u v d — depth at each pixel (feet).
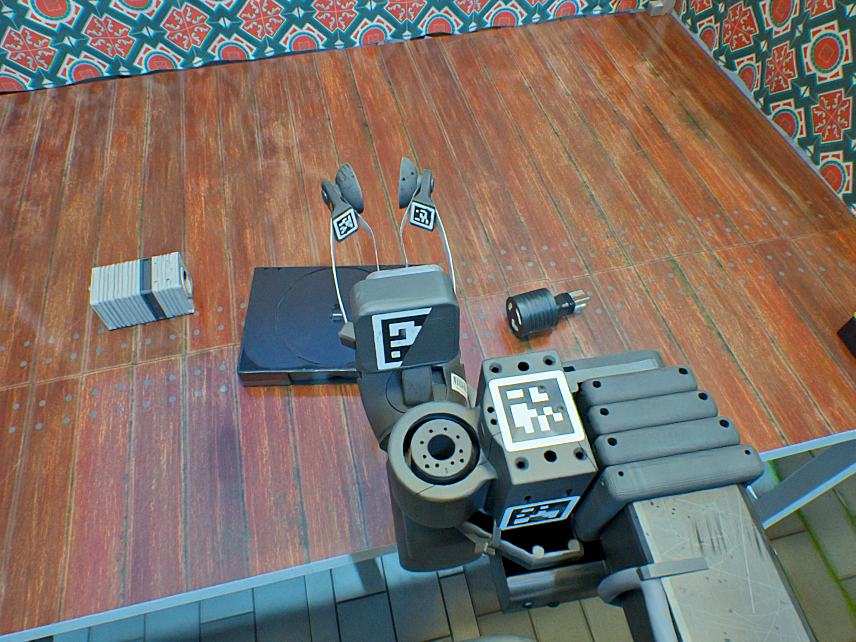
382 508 1.751
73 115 2.826
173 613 3.671
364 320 0.949
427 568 1.025
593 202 2.485
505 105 2.867
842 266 2.286
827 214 2.447
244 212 2.451
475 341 2.087
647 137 2.730
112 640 3.583
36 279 2.248
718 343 2.082
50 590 1.619
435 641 3.582
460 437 0.806
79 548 1.683
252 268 2.279
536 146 2.692
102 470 1.816
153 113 2.833
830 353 2.058
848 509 4.036
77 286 2.229
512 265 2.287
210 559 1.667
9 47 2.768
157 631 3.612
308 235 2.377
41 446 1.861
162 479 1.800
